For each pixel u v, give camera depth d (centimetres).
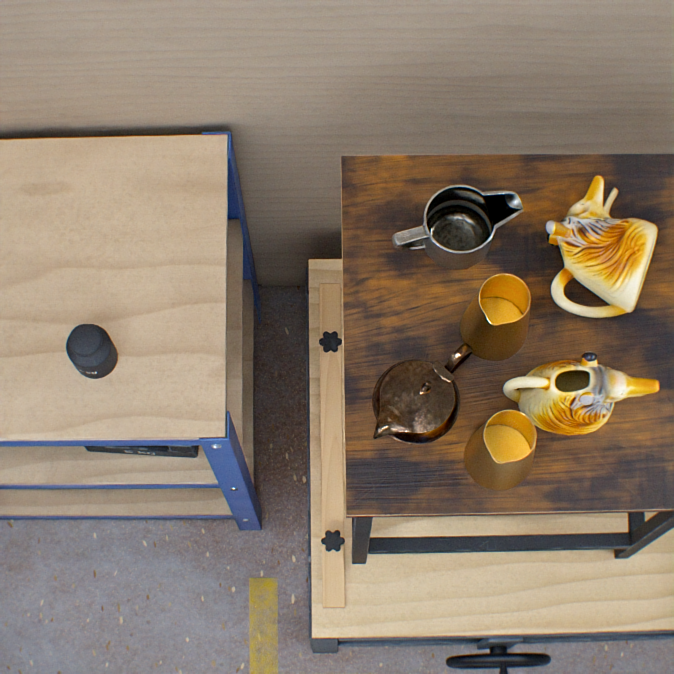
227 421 186.6
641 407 171.7
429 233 169.0
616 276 168.2
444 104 191.4
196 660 256.3
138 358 188.6
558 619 220.3
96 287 190.8
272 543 261.0
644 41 174.0
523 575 221.9
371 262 175.9
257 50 175.9
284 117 194.8
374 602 221.1
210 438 186.2
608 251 168.9
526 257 175.9
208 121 195.7
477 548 208.9
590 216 171.8
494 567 222.2
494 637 226.2
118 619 258.0
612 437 170.9
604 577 221.7
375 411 168.4
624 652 256.2
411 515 169.4
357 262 175.9
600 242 169.7
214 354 188.6
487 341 167.8
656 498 169.2
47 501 246.8
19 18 166.6
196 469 217.6
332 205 226.6
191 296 190.4
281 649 256.7
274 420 266.1
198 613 258.2
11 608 258.5
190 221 192.7
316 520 224.0
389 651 256.6
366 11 166.7
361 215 177.2
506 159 178.8
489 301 174.5
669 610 220.5
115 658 256.5
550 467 170.1
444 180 178.2
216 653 256.6
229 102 190.0
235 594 259.0
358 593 221.5
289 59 178.3
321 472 224.5
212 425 186.5
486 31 171.6
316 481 225.4
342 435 225.8
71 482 217.3
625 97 189.4
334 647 242.5
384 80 184.3
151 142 195.3
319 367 229.5
